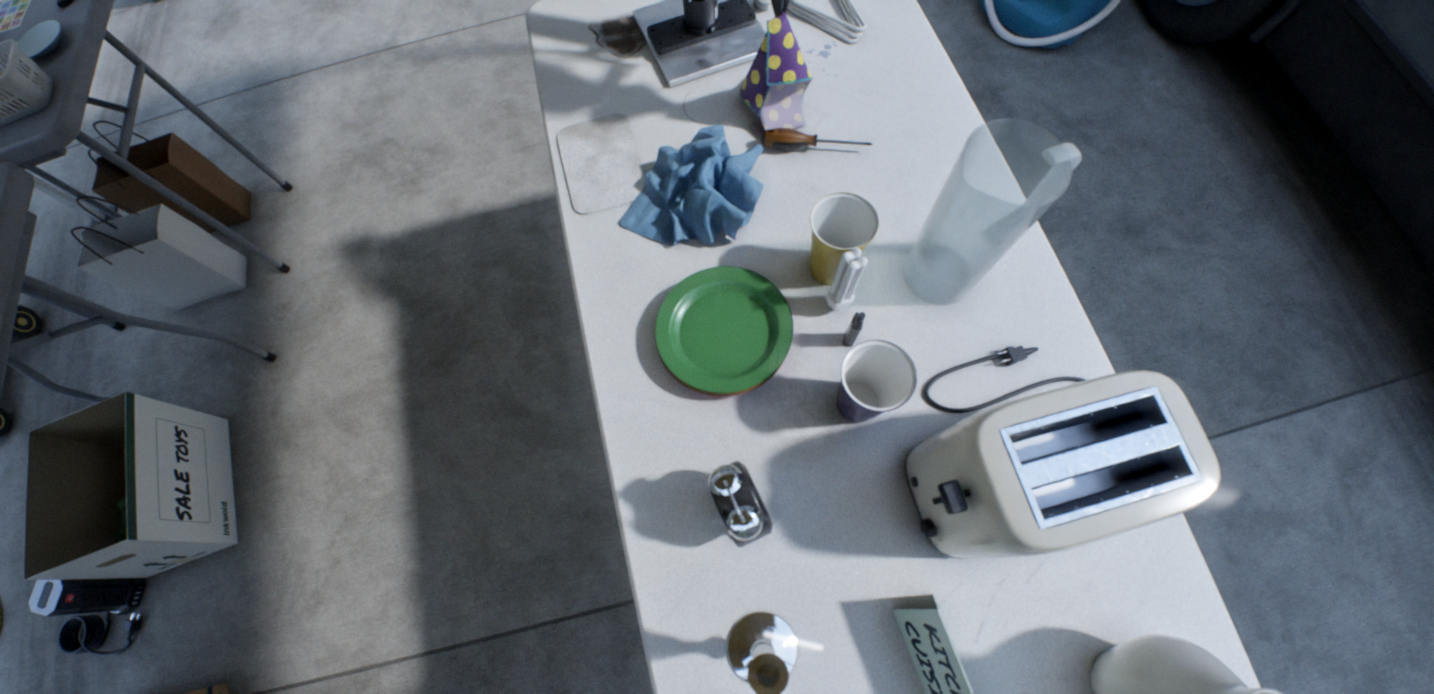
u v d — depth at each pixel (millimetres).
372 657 1314
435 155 1781
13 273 897
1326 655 1232
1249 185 1641
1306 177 1645
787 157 823
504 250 1655
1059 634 610
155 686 1304
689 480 680
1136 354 1483
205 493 1363
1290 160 1667
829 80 867
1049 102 1760
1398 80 1219
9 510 1461
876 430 690
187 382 1563
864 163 815
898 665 608
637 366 728
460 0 2012
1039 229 771
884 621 622
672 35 880
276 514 1432
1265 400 1430
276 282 1656
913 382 588
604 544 1380
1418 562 1284
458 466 1455
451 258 1654
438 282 1630
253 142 1841
